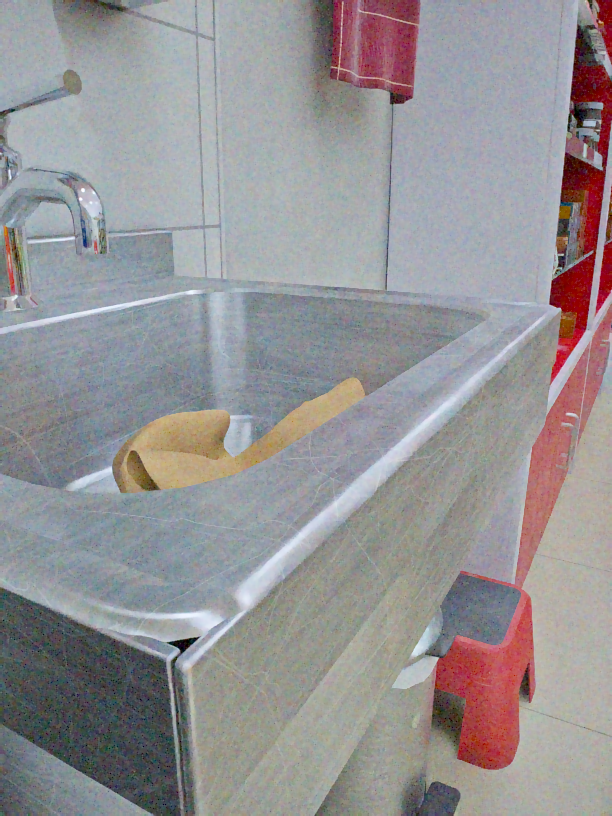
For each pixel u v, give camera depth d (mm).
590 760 1090
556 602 1537
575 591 1580
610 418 2842
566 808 1000
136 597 128
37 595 132
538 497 1461
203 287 587
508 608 1157
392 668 238
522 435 426
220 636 123
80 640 127
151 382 528
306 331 564
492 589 1215
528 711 1204
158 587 132
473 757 1085
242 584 134
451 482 264
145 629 122
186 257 704
